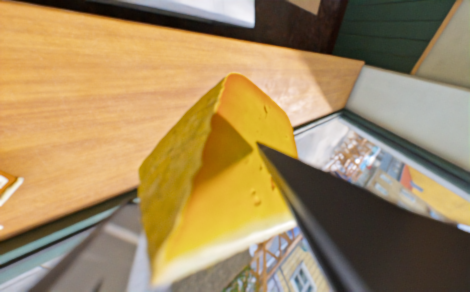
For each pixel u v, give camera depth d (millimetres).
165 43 200
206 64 248
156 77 211
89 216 226
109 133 207
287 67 386
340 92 733
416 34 818
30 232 200
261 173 65
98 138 201
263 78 349
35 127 162
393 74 661
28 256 192
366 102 788
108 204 244
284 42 970
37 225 203
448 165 537
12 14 125
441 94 546
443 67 763
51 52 146
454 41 716
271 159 50
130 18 485
